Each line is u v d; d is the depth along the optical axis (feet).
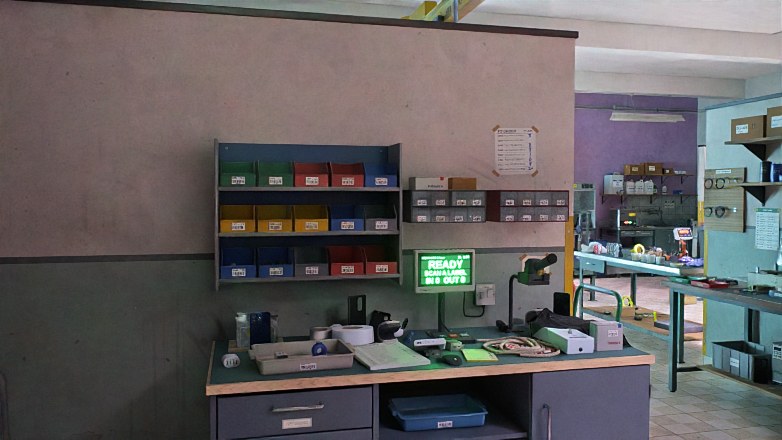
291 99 8.316
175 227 8.016
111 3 7.723
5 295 7.576
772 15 22.757
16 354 7.623
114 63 7.788
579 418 7.250
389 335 7.984
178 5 7.908
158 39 7.901
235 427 6.386
